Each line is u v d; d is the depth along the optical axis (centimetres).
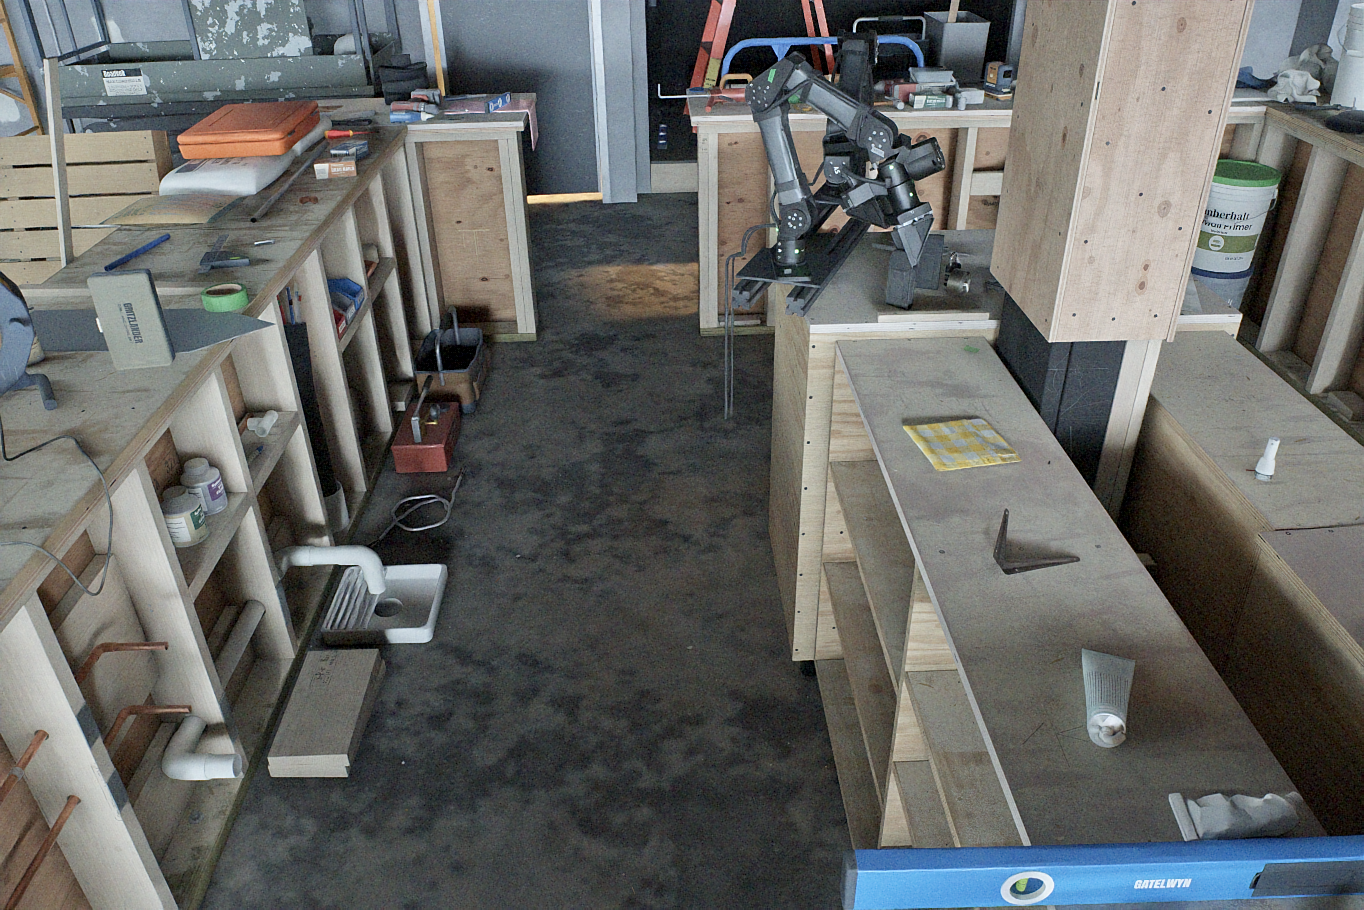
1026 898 94.5
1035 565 140.3
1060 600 133.9
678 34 753.5
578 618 282.7
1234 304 407.3
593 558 306.7
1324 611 131.8
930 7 757.0
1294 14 587.3
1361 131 354.4
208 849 213.4
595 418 382.5
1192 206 160.9
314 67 498.3
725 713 250.4
